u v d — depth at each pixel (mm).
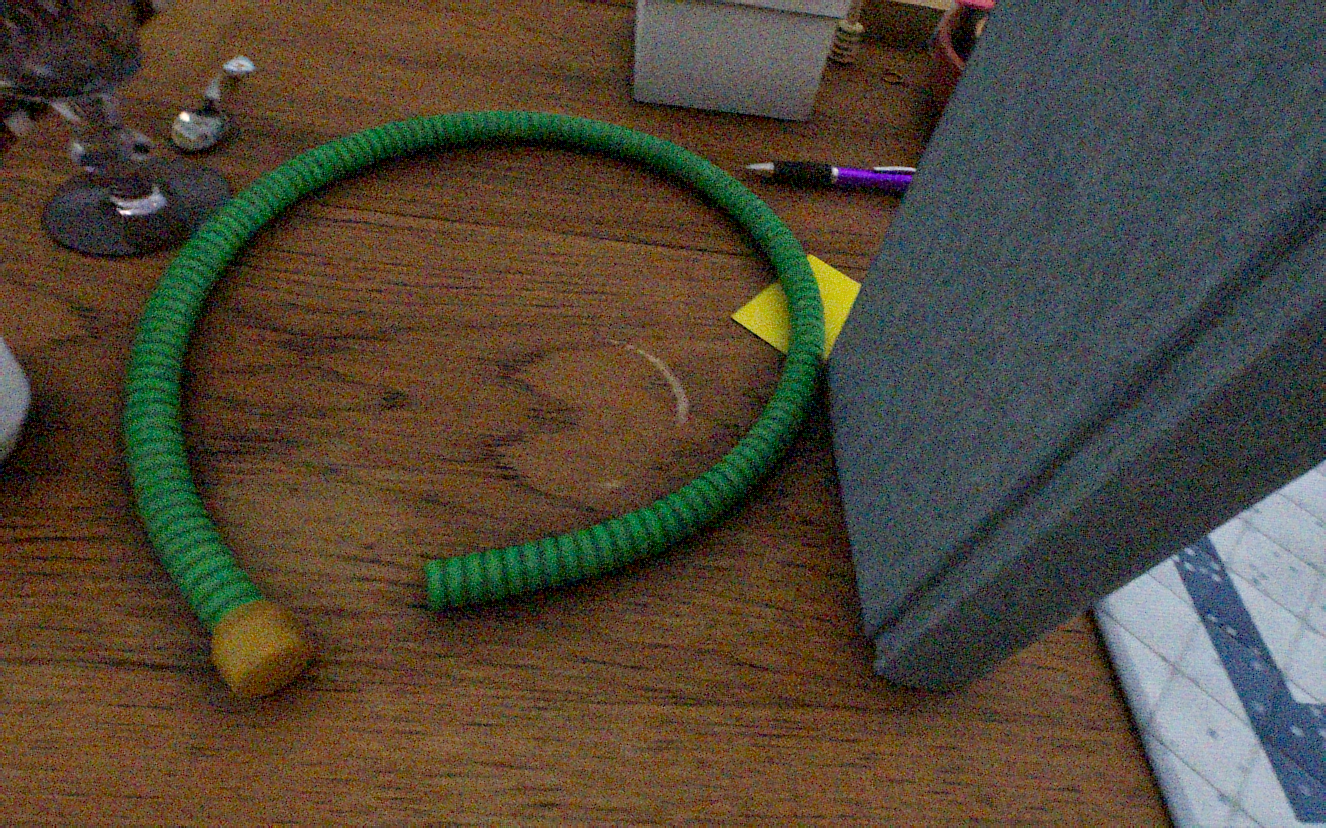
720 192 398
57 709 205
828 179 429
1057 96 169
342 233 350
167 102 398
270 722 211
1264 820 229
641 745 221
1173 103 134
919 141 490
